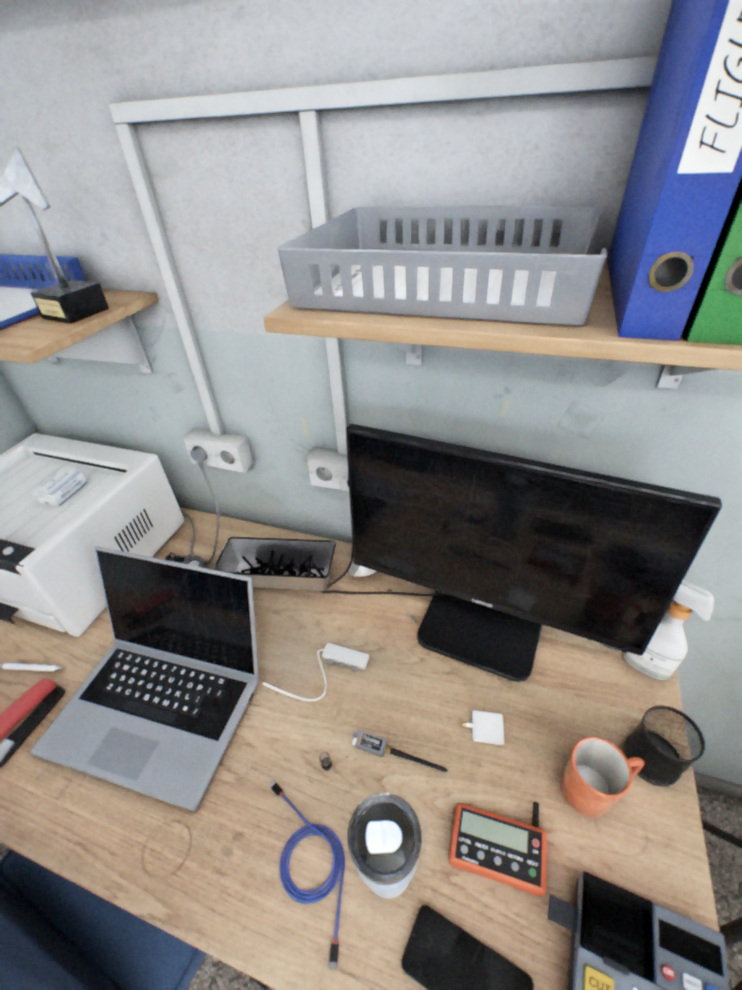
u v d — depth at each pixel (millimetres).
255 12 603
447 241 695
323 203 704
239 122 687
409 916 628
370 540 905
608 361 725
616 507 651
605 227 622
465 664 902
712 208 358
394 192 678
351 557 1064
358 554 944
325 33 593
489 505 741
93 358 921
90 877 679
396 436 753
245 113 664
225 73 655
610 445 809
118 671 913
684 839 675
